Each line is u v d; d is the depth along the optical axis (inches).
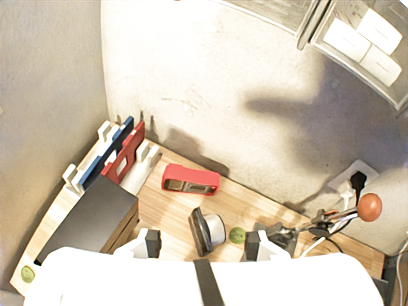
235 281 4.45
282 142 18.26
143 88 19.86
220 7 11.68
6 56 8.50
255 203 24.28
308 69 12.58
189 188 22.30
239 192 24.55
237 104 17.25
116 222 12.81
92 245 11.61
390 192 16.34
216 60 14.93
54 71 13.60
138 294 4.00
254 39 12.61
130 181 22.33
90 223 12.29
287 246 20.67
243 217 23.22
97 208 12.94
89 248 11.46
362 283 3.63
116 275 4.44
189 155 25.08
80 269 4.42
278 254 5.66
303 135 16.75
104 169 17.77
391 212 18.03
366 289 3.39
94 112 22.14
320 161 17.92
